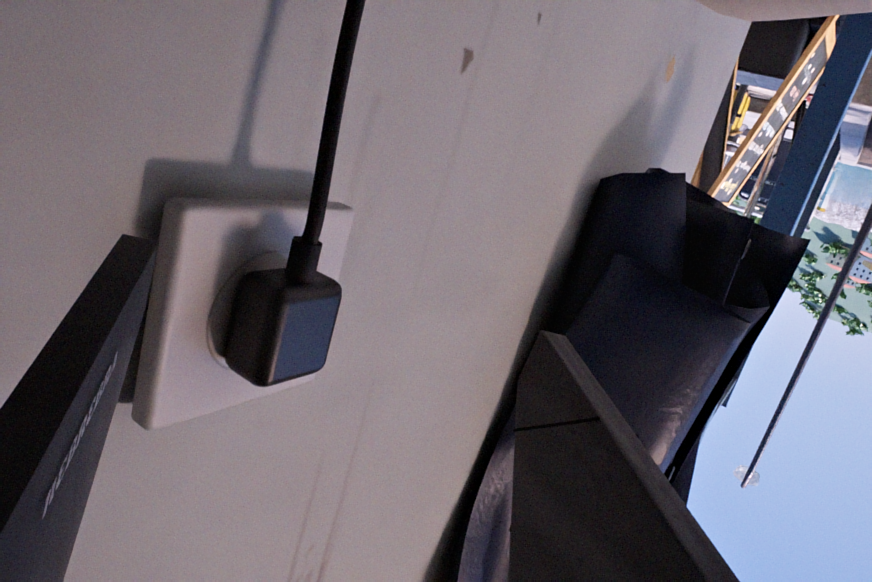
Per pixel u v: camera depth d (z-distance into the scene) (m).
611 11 0.433
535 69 0.376
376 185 0.295
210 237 0.207
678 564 0.063
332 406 0.335
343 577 0.426
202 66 0.199
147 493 0.249
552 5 0.364
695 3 0.575
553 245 0.511
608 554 0.073
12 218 0.170
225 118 0.213
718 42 0.691
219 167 0.219
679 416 0.511
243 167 0.228
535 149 0.417
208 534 0.290
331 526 0.385
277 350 0.219
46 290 0.185
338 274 0.270
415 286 0.358
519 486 0.096
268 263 0.233
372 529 0.434
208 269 0.211
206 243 0.207
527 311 0.519
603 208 0.533
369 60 0.259
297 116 0.239
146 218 0.203
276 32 0.217
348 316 0.316
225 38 0.202
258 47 0.213
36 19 0.157
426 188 0.330
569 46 0.401
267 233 0.227
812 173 1.348
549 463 0.089
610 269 0.505
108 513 0.237
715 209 0.561
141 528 0.254
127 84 0.182
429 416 0.440
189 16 0.189
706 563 0.061
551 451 0.090
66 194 0.179
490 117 0.355
